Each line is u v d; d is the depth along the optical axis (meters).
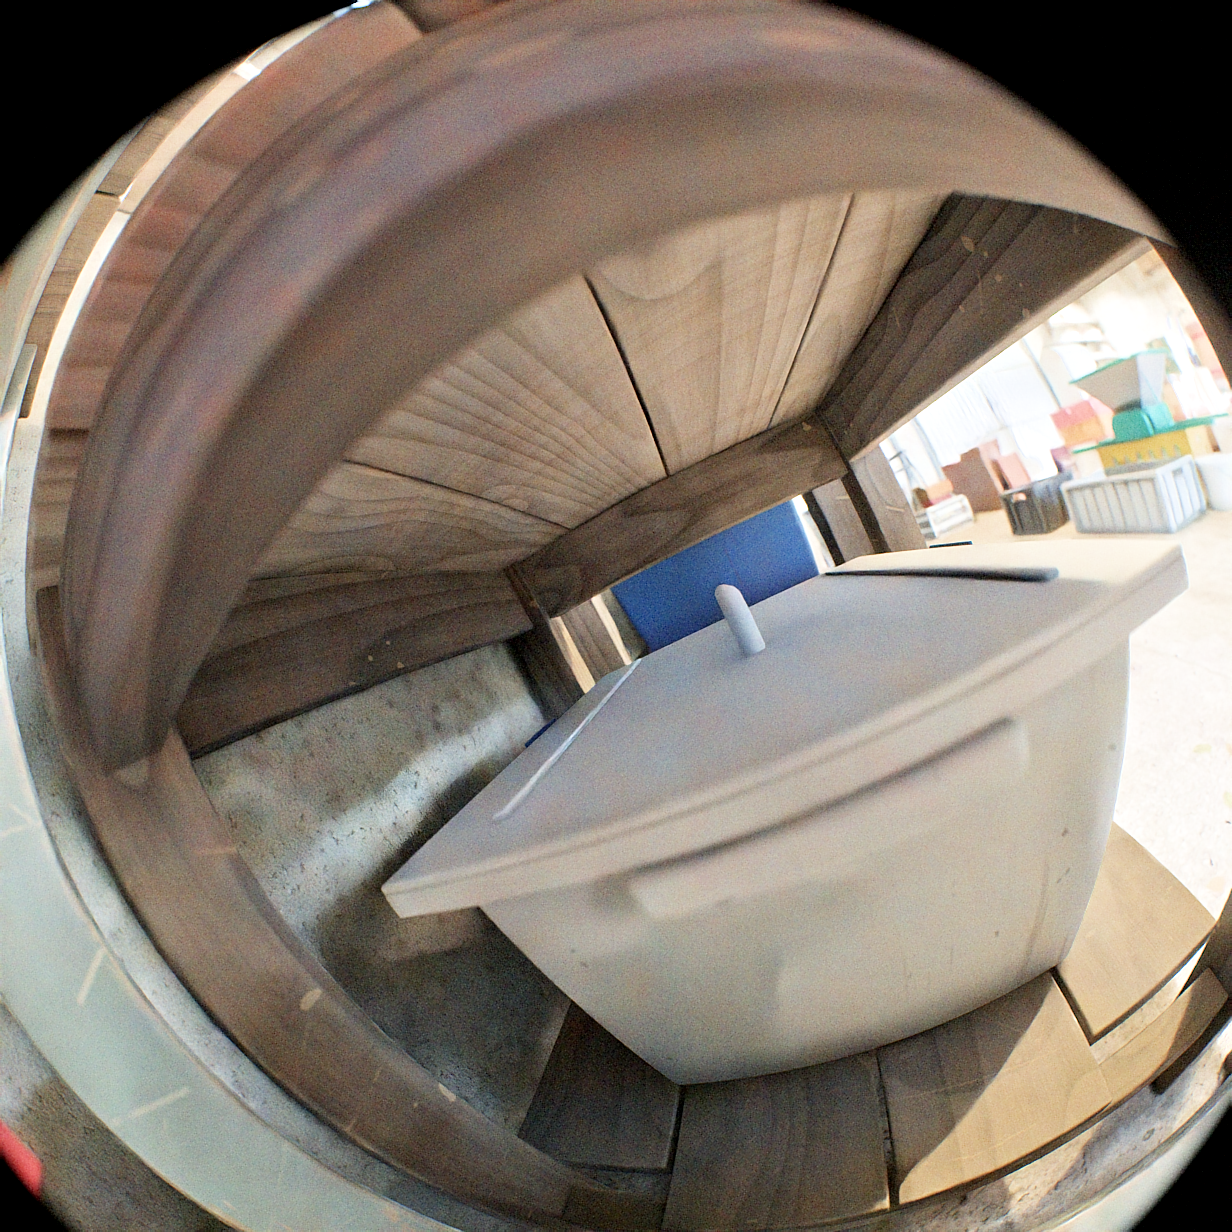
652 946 0.151
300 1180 0.064
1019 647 0.071
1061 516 1.074
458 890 0.138
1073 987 0.095
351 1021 0.134
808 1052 0.165
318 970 0.135
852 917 0.127
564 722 0.324
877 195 0.061
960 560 0.167
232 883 0.120
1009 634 0.078
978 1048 0.114
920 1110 0.106
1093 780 0.085
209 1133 0.051
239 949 0.109
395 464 0.191
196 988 0.085
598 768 0.167
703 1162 0.142
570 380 0.192
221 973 0.097
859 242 0.101
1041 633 0.068
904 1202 0.063
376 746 0.312
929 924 0.121
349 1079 0.116
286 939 0.130
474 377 0.154
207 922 0.102
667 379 0.231
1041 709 0.086
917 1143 0.090
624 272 0.116
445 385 0.150
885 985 0.137
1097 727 0.080
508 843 0.136
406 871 0.157
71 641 0.067
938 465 3.118
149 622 0.052
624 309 0.143
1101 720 0.078
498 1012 0.291
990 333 0.100
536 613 0.540
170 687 0.080
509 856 0.127
